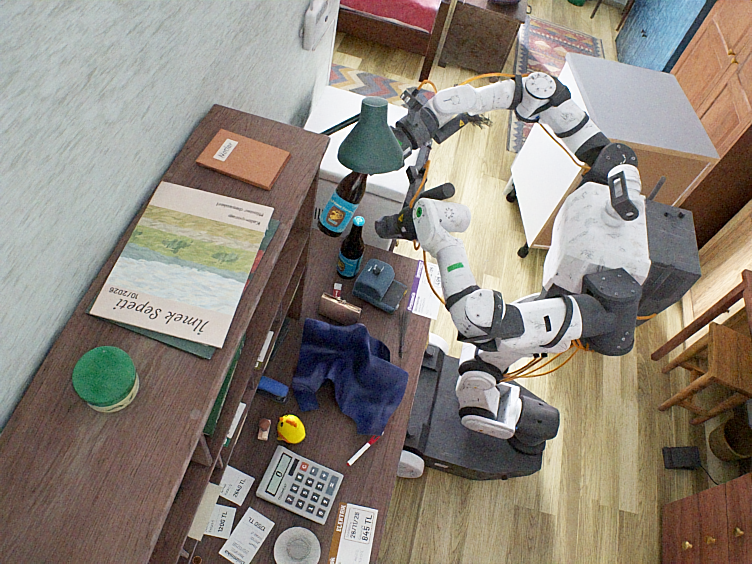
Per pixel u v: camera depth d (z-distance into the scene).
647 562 2.083
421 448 2.020
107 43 0.651
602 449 2.343
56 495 0.612
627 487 2.258
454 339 2.536
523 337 1.038
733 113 2.441
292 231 1.250
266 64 1.332
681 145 2.170
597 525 2.145
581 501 2.194
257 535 1.258
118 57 0.687
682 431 2.457
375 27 3.361
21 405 0.662
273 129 1.021
